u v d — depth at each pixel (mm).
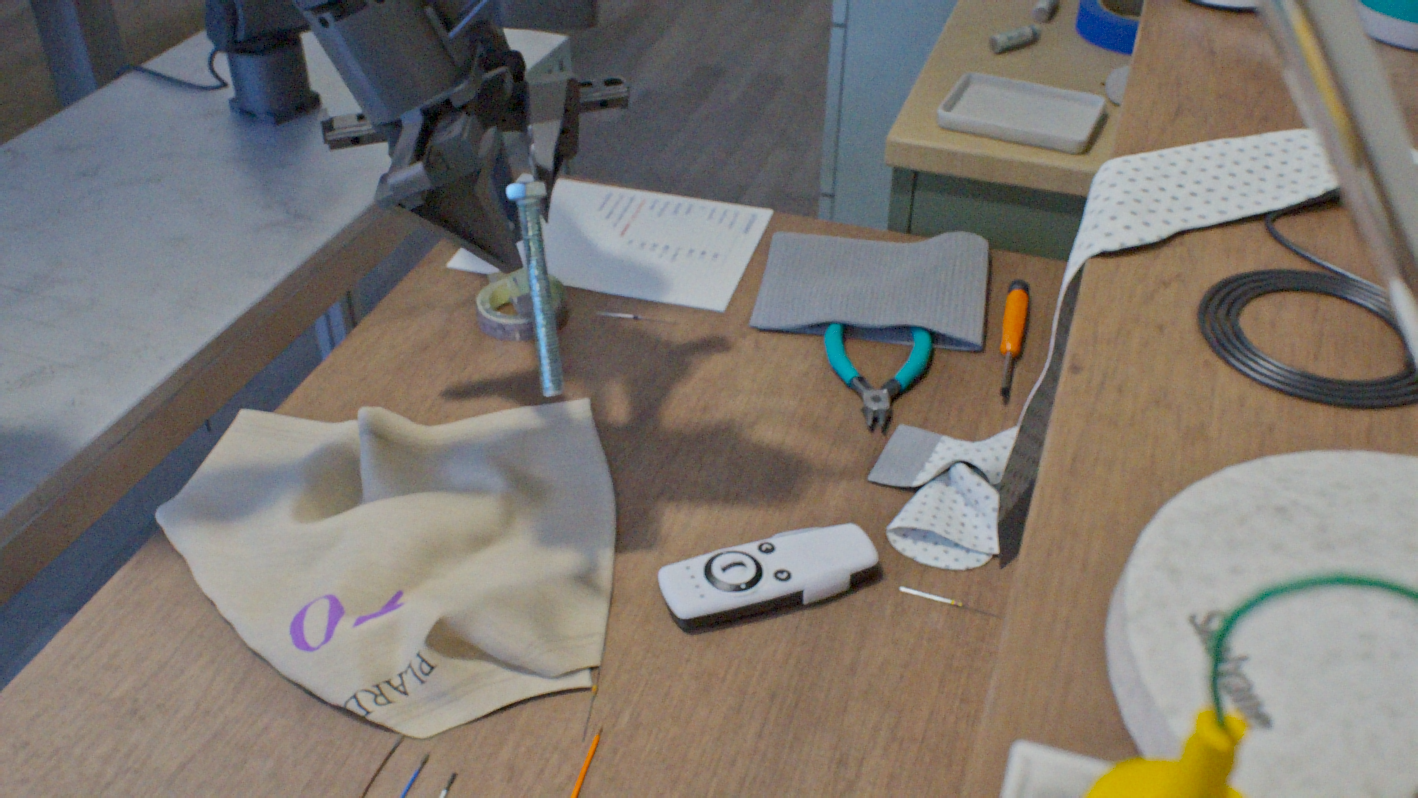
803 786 638
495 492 775
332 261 988
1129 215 512
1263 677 313
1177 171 548
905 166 1053
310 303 974
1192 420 422
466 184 650
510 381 890
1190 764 216
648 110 2962
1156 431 417
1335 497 363
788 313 942
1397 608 320
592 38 3276
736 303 966
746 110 2966
